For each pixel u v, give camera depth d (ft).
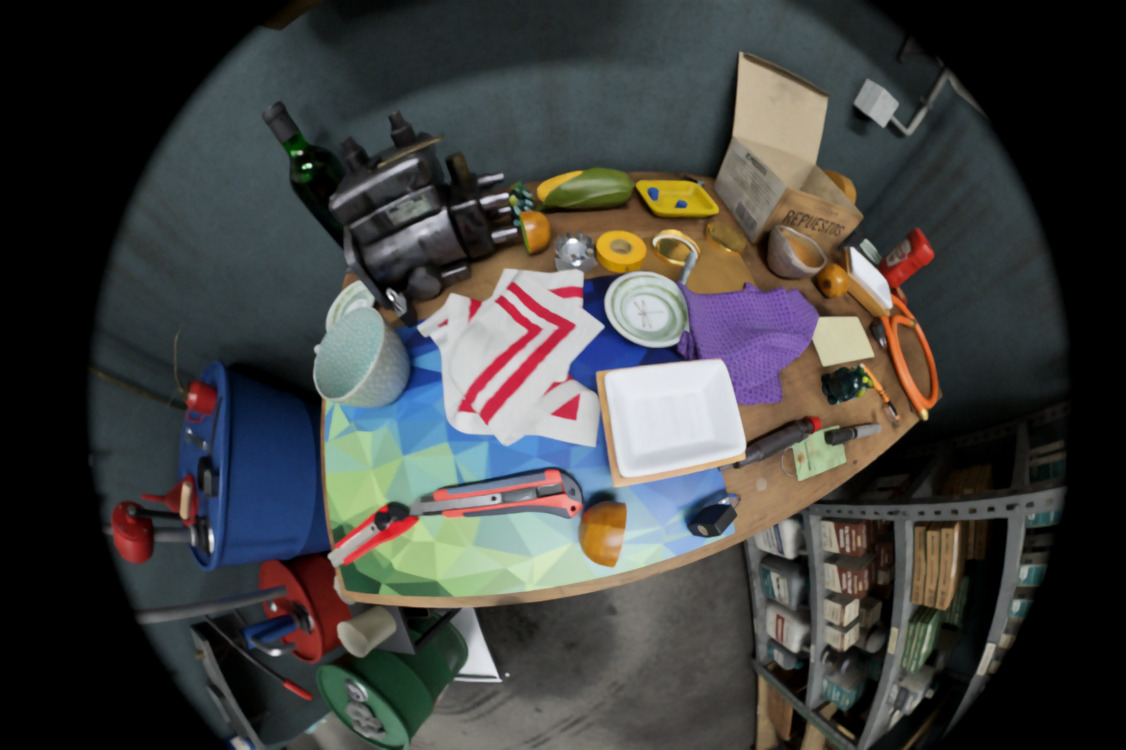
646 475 0.687
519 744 2.181
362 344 0.812
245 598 0.592
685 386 0.779
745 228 1.110
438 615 2.912
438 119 0.719
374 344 0.848
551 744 2.209
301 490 1.489
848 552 1.409
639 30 0.434
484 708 2.444
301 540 1.459
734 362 0.868
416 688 1.540
